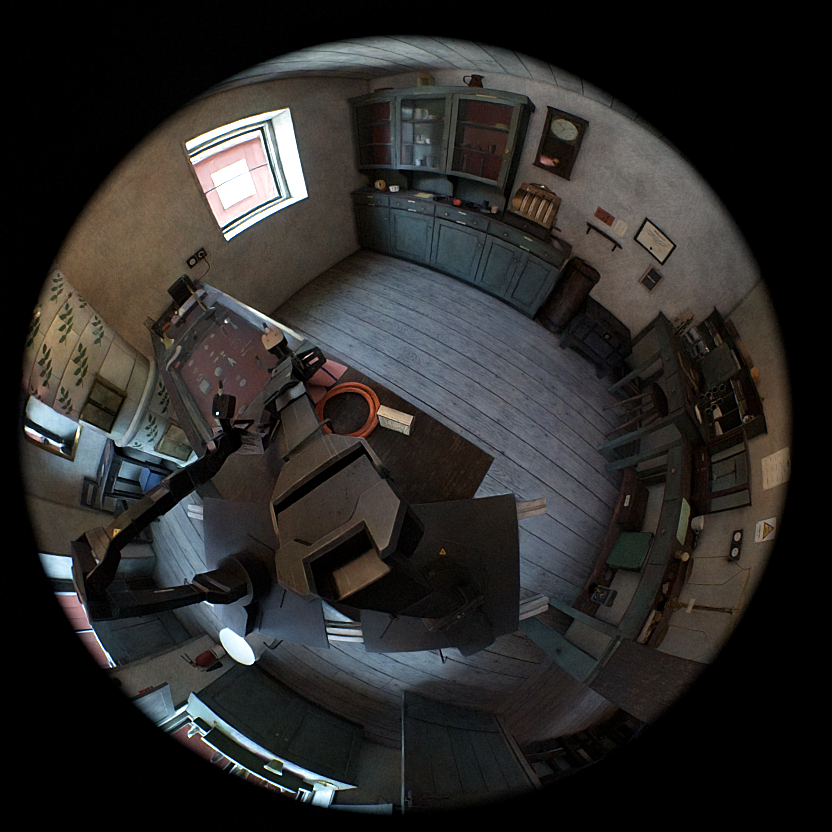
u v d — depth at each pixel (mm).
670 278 623
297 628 345
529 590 1133
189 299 805
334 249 2019
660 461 1038
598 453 1452
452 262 1853
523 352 1758
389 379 1638
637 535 838
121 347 472
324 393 588
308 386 595
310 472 165
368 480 142
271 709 415
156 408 807
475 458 541
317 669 879
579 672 309
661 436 1117
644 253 693
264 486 507
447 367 1679
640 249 698
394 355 1711
